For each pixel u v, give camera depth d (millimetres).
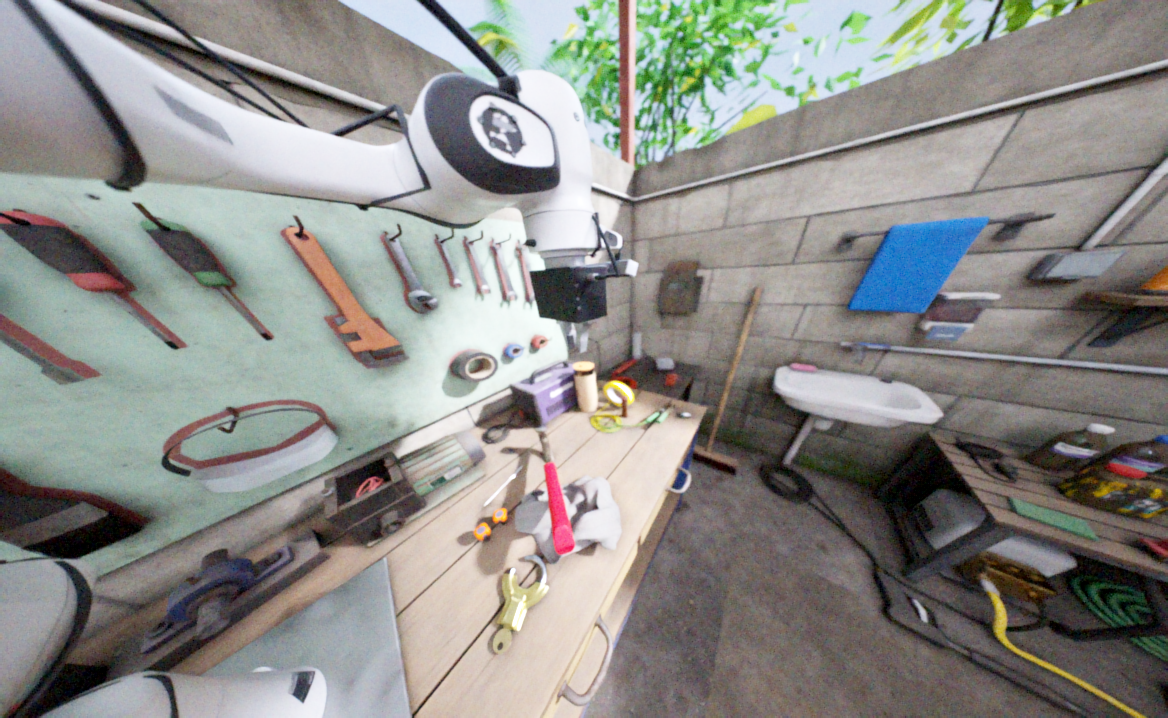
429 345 598
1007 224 655
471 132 165
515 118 176
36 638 163
